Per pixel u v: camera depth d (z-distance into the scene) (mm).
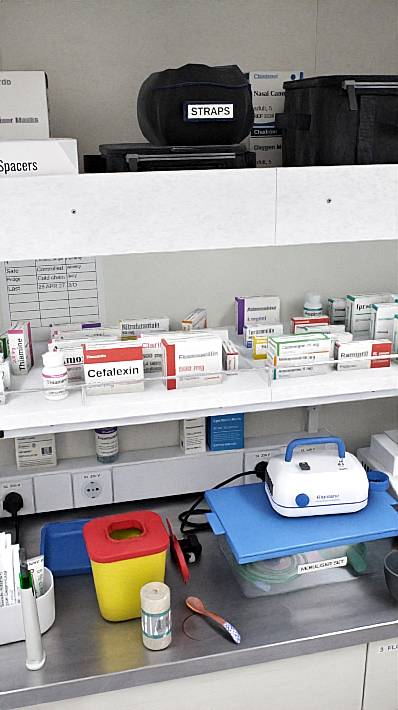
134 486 1514
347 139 1083
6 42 1237
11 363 1228
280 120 1160
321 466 1273
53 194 976
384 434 1522
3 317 1389
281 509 1253
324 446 1594
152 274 1431
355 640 1160
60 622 1180
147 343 1220
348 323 1431
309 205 1067
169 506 1530
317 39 1357
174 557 1256
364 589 1250
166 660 1093
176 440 1575
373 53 1391
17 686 1046
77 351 1186
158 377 1115
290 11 1329
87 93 1295
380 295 1418
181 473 1530
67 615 1197
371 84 1058
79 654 1108
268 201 1050
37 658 1076
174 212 1023
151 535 1163
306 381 1186
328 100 1067
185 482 1539
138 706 1120
